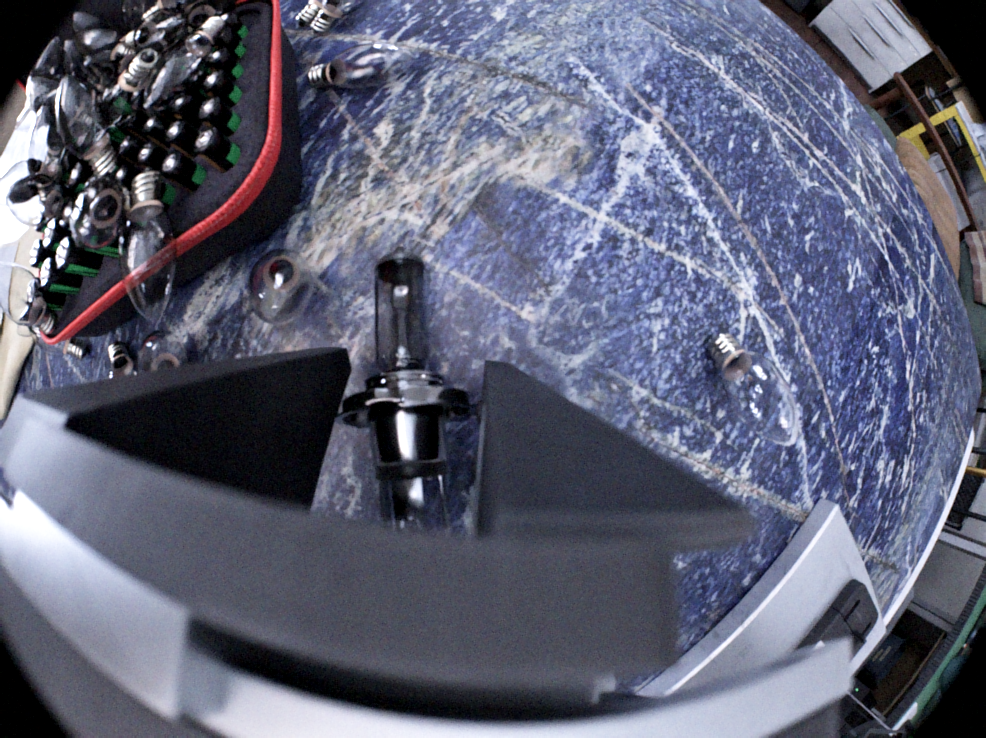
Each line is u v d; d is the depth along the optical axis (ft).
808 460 0.452
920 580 2.921
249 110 0.328
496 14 0.436
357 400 0.325
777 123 0.443
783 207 0.445
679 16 0.438
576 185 0.442
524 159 0.441
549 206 0.442
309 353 0.302
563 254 0.444
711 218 0.445
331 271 0.441
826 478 0.453
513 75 0.438
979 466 2.908
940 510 0.465
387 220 0.441
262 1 0.310
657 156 0.442
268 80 0.310
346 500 0.446
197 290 0.439
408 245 0.441
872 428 0.454
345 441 0.444
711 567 0.453
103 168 0.245
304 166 0.438
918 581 2.956
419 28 0.435
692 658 0.430
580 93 0.440
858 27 2.196
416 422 0.341
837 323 0.449
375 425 0.346
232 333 0.440
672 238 0.445
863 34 2.229
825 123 0.444
